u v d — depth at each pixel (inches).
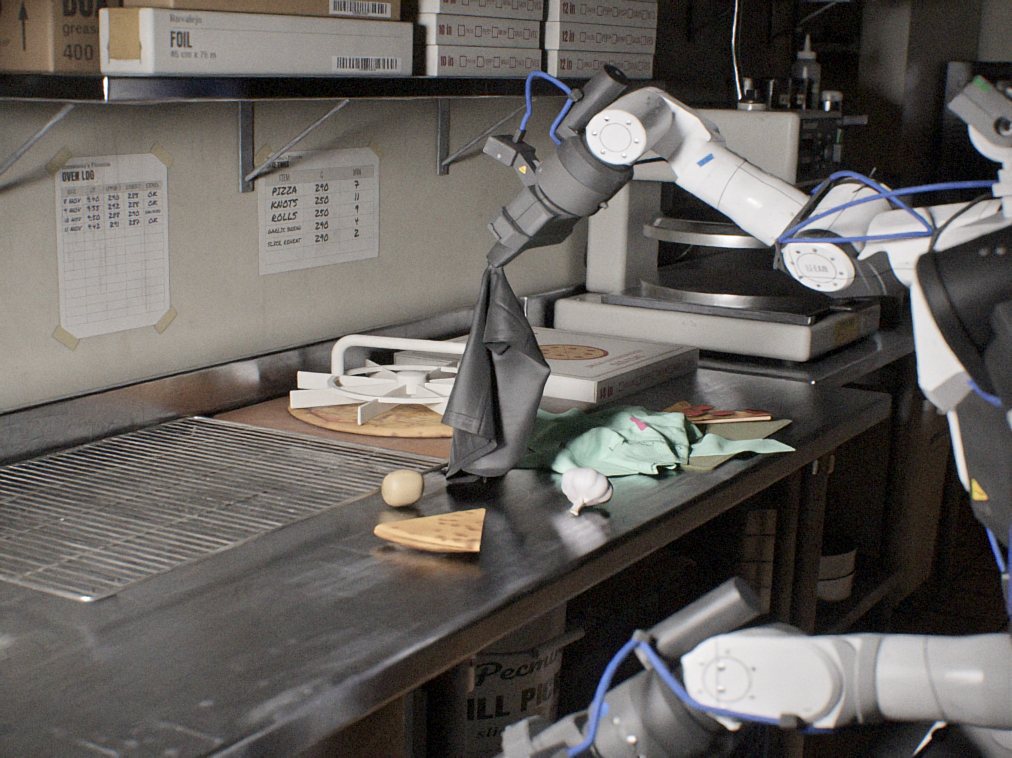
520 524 67.63
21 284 74.60
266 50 67.26
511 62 84.74
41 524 63.51
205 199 84.85
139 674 50.11
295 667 51.05
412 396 86.72
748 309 109.67
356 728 53.73
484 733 71.21
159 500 70.02
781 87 135.28
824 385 99.03
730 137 110.75
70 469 72.02
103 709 47.31
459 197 106.67
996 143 46.51
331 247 95.14
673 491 73.43
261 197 88.79
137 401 80.35
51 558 61.52
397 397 82.56
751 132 109.84
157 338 83.30
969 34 209.63
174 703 47.91
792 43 153.54
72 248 77.01
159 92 60.88
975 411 46.73
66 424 76.30
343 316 97.35
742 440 82.85
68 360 77.99
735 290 113.12
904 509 136.97
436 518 66.28
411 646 53.16
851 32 223.60
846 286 62.02
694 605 44.26
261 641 53.28
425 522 65.44
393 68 75.43
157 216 81.81
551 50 88.39
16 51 63.42
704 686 41.97
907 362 128.37
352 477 74.68
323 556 62.65
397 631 54.54
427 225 103.84
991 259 39.85
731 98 131.91
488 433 70.13
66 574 59.66
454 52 79.86
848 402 94.07
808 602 96.77
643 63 97.68
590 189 65.65
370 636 54.00
